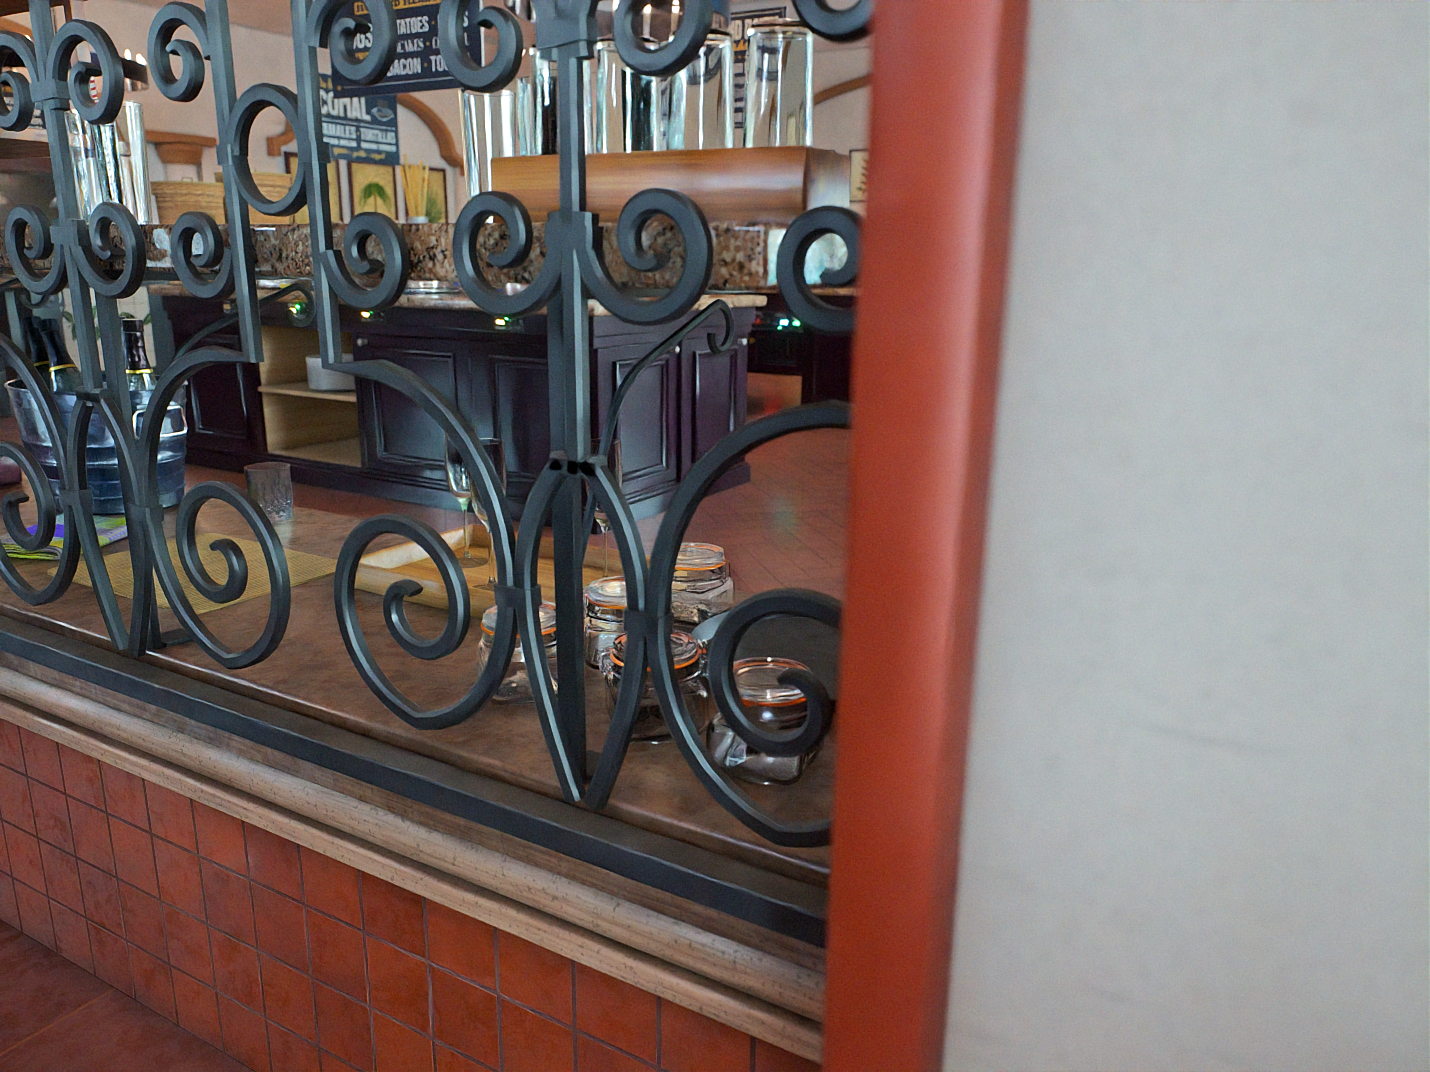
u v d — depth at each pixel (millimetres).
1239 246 287
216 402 5366
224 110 978
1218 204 288
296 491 4973
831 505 4852
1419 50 259
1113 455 316
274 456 5227
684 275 769
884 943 366
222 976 1441
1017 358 324
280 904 1329
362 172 13863
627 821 968
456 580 961
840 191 891
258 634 1377
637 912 997
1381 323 275
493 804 985
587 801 936
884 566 335
